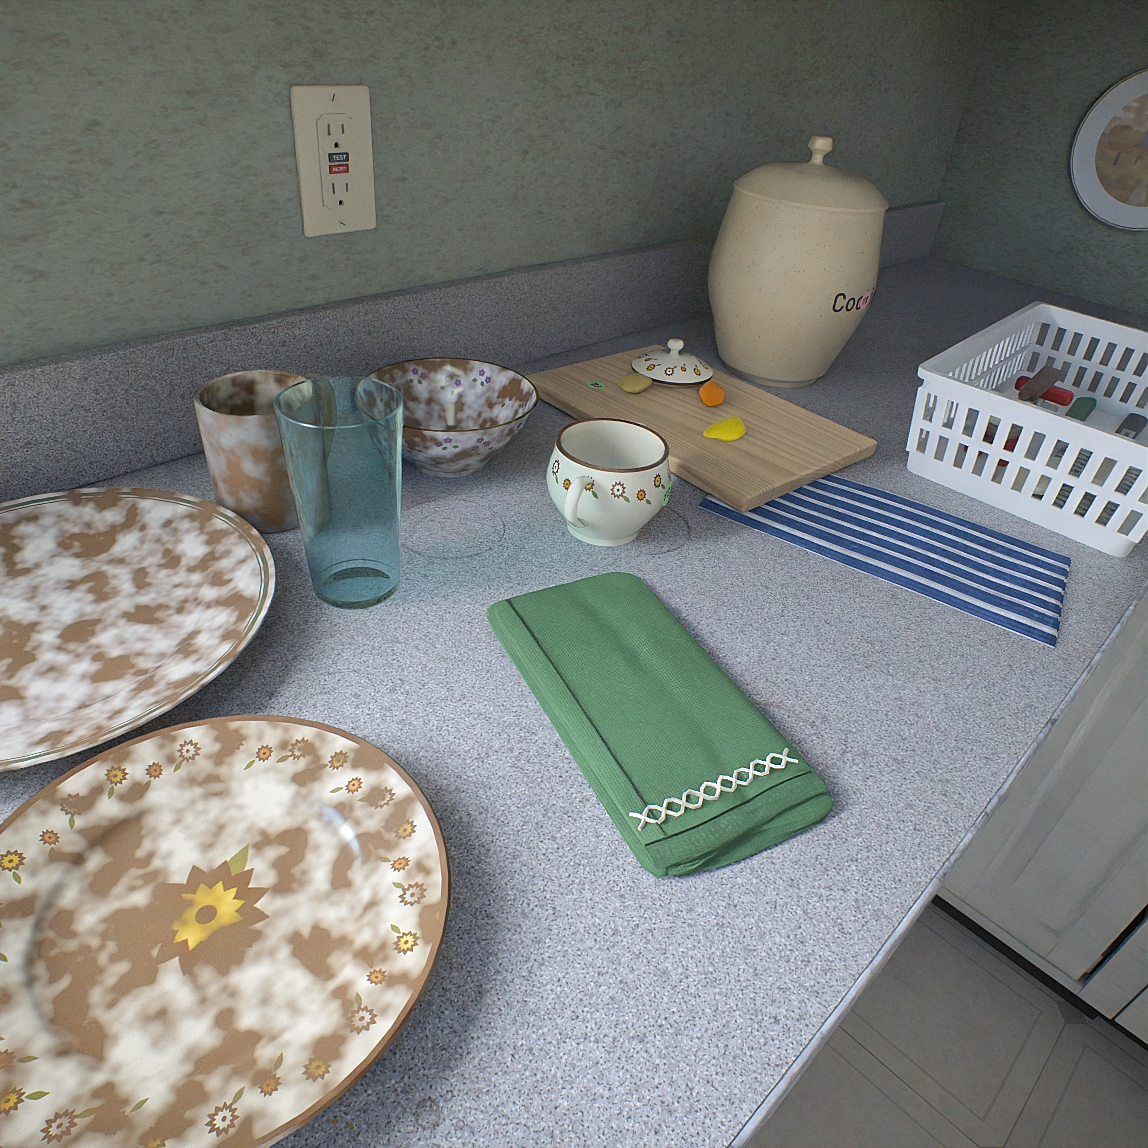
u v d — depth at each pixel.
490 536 0.599
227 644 0.450
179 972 0.312
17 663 0.443
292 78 0.597
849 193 0.762
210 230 0.609
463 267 0.794
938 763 0.447
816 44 1.010
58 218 0.534
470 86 0.704
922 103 1.265
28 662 0.444
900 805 0.420
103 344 0.593
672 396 0.800
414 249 0.745
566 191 0.839
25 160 0.505
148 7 0.511
